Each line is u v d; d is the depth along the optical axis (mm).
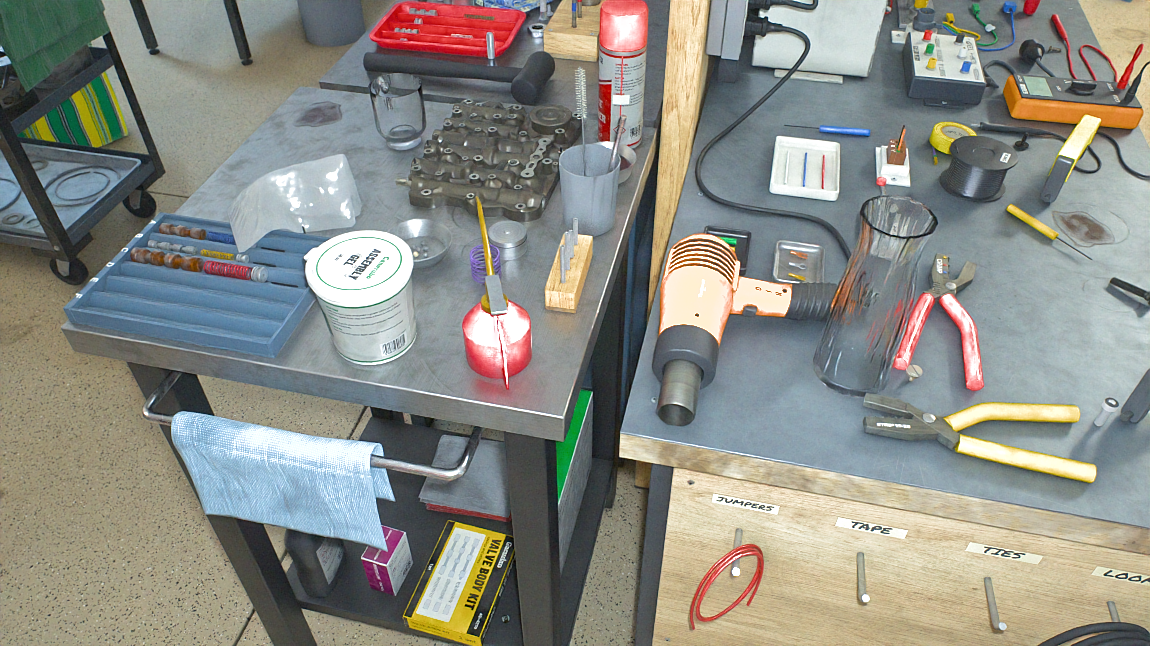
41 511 1848
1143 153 1223
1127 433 844
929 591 932
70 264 2340
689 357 844
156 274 1012
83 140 2887
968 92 1317
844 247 1054
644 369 910
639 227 1528
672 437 842
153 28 3652
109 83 2866
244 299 971
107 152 2573
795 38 1368
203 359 937
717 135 1250
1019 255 1051
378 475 969
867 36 1340
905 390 887
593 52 1428
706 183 1170
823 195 1133
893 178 1166
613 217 1079
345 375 905
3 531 1811
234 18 3264
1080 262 1041
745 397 880
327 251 889
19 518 1835
